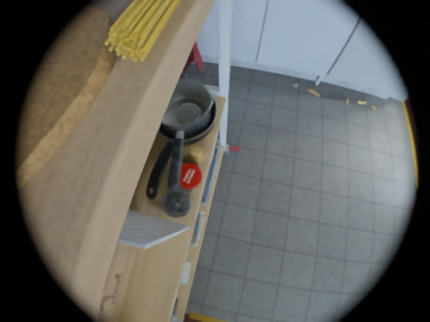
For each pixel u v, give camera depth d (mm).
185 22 117
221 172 968
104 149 82
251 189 932
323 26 783
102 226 75
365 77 976
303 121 1068
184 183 415
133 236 186
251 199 914
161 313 342
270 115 1087
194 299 759
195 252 708
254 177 954
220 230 865
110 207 79
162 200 404
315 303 730
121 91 95
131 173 92
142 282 366
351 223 852
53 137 78
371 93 1132
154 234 224
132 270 375
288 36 891
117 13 126
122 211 90
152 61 102
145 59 103
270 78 1192
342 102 1115
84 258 66
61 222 70
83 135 86
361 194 902
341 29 762
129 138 86
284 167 969
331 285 754
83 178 78
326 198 903
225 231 863
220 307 744
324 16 734
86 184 76
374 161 965
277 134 1041
